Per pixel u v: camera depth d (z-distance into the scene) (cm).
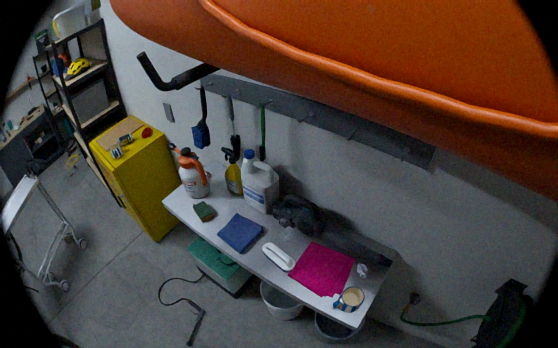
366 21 29.0
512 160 26.4
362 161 89.1
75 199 240.3
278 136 107.0
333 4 30.1
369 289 91.7
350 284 94.1
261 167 107.9
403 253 102.3
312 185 112.3
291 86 47.3
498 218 64.0
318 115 86.4
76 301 148.8
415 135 39.7
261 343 147.4
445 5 21.3
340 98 41.9
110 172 151.9
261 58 44.4
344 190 102.6
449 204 75.4
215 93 114.6
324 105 83.0
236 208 124.2
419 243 93.4
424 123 34.3
